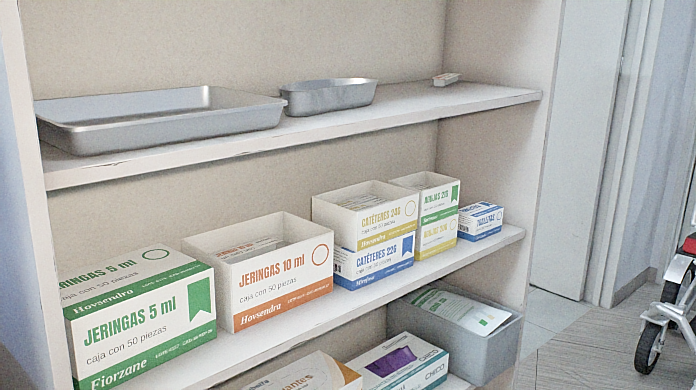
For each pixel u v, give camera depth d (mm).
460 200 1420
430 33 1321
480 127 1339
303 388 1054
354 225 978
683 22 2480
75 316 692
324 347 1323
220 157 705
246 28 987
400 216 1051
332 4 1104
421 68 1328
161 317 778
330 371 1104
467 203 1407
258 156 1067
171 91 871
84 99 787
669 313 2025
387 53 1239
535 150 1255
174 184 962
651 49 2349
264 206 1105
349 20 1143
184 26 909
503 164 1317
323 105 894
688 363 2300
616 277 2656
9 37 508
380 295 998
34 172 549
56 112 764
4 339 732
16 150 539
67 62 803
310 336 894
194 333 827
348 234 993
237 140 721
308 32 1080
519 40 1230
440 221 1148
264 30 1012
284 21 1037
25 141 537
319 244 952
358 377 1089
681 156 2759
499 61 1272
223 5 947
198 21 923
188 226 999
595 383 2163
